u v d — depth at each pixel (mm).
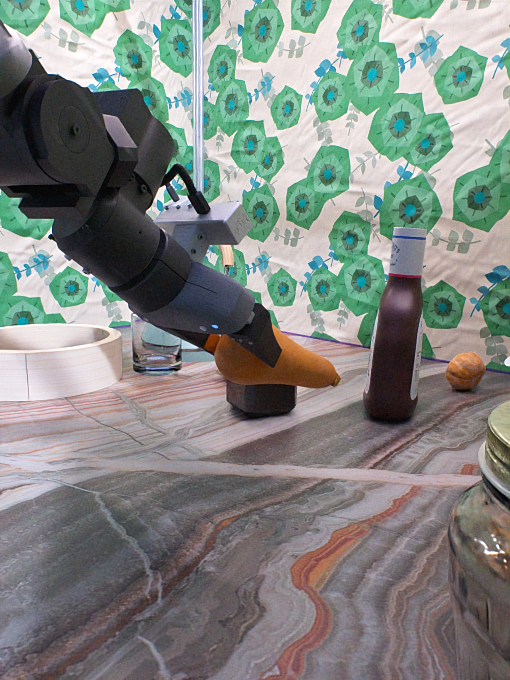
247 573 381
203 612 341
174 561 393
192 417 696
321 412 724
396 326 660
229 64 1296
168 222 465
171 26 1299
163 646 313
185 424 671
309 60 1137
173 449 594
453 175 959
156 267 397
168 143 413
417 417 710
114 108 375
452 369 816
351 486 514
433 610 346
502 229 913
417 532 436
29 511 459
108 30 1191
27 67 288
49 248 1170
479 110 914
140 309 424
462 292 975
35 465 548
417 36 971
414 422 691
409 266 673
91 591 359
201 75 1358
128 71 1238
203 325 426
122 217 372
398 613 343
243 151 1301
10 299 1127
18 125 291
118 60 1217
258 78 1239
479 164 926
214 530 434
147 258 391
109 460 563
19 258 1128
